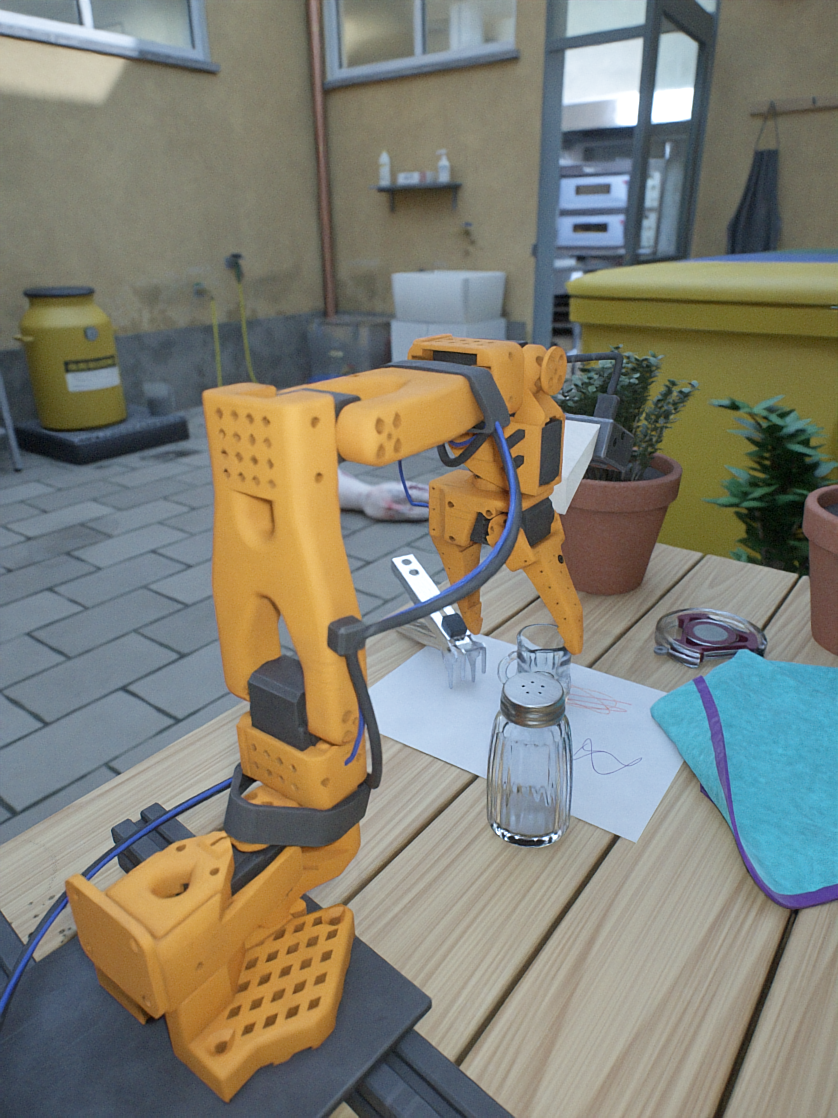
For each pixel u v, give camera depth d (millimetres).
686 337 1576
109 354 4185
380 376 340
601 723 563
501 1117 286
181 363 5241
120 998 320
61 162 4327
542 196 4878
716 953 384
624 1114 315
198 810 485
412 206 5478
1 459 4221
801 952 385
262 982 320
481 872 435
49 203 4327
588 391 658
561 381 390
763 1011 357
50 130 4241
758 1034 346
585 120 7102
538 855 446
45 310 3969
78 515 3357
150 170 4758
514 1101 320
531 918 406
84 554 2945
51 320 3955
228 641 325
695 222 4373
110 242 4662
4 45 3967
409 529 3143
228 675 334
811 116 3879
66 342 3991
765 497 1180
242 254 5453
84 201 4480
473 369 341
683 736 517
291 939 334
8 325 4305
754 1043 343
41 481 3831
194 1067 293
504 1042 344
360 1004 323
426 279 4977
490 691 604
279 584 290
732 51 3993
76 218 4466
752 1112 316
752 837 450
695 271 1568
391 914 409
